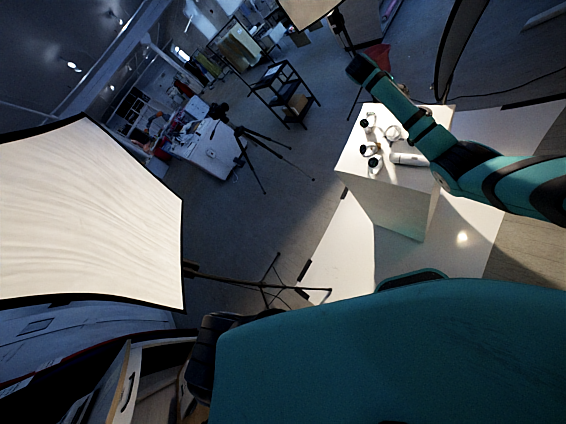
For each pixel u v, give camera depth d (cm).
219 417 10.1
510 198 19.2
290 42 457.7
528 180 17.8
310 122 238.5
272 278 173.5
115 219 47.4
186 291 250.3
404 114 33.0
